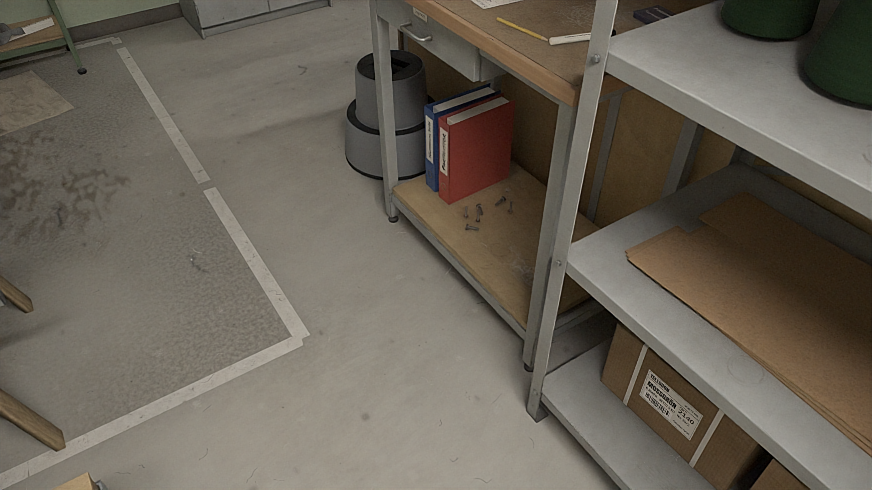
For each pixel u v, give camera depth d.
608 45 0.961
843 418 1.002
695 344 1.127
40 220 2.359
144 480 1.604
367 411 1.742
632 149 1.848
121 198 2.450
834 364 1.077
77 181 2.534
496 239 1.999
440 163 2.055
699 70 0.922
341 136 2.747
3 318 2.008
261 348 1.907
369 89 2.329
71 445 1.678
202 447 1.669
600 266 1.274
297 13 3.704
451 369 1.841
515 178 2.231
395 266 2.156
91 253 2.224
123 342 1.931
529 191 2.176
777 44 0.979
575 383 1.636
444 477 1.599
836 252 1.278
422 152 2.469
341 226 2.312
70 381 1.828
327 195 2.446
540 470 1.610
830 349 1.101
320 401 1.768
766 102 0.854
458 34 1.390
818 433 0.996
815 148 0.773
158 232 2.301
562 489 1.572
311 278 2.120
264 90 3.050
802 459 0.964
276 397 1.779
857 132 0.798
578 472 1.604
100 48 3.405
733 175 1.490
